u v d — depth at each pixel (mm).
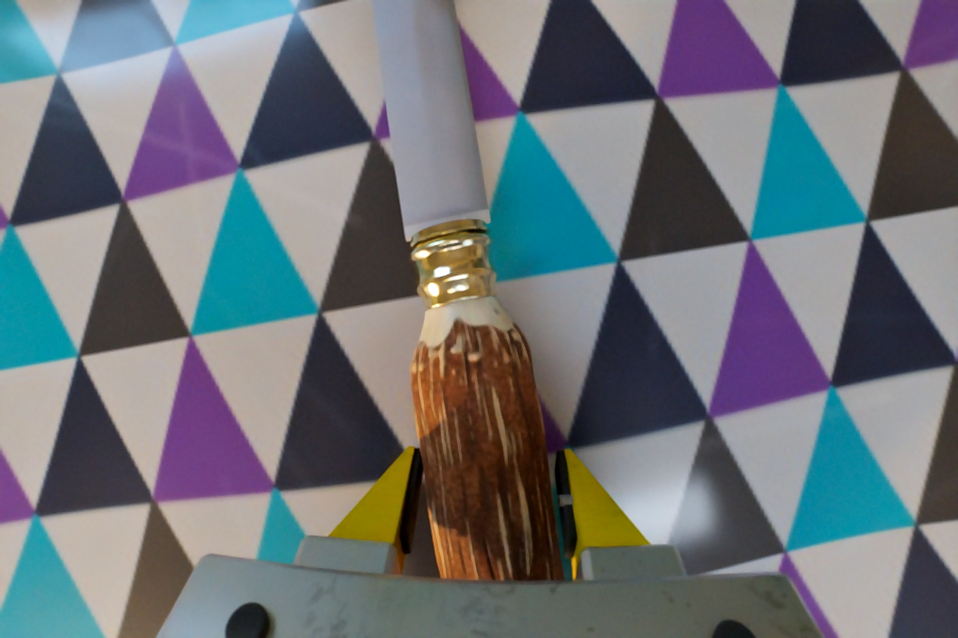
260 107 128
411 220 111
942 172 124
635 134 126
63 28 130
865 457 121
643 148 125
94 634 123
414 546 122
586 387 123
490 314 102
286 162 127
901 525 120
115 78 129
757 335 123
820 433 121
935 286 122
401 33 114
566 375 123
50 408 126
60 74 130
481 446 96
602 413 123
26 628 123
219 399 125
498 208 125
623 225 125
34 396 126
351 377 124
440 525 100
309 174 127
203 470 124
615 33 127
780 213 124
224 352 125
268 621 55
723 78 126
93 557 124
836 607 119
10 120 129
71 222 128
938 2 126
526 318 124
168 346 126
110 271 127
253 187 127
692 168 125
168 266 127
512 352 100
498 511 95
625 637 54
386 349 124
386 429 124
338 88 128
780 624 54
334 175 127
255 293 126
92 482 124
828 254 123
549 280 124
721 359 123
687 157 125
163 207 127
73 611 123
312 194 126
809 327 123
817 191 124
